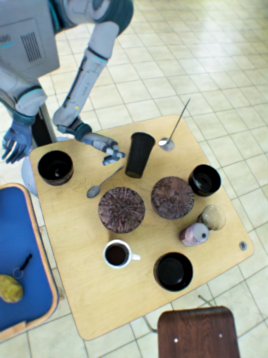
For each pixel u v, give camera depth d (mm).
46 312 544
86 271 622
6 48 538
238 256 712
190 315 873
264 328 1290
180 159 838
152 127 883
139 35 2419
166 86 2078
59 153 700
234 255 711
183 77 2188
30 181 1410
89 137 611
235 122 2030
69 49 2116
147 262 661
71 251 638
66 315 1161
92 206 707
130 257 572
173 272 645
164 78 2128
